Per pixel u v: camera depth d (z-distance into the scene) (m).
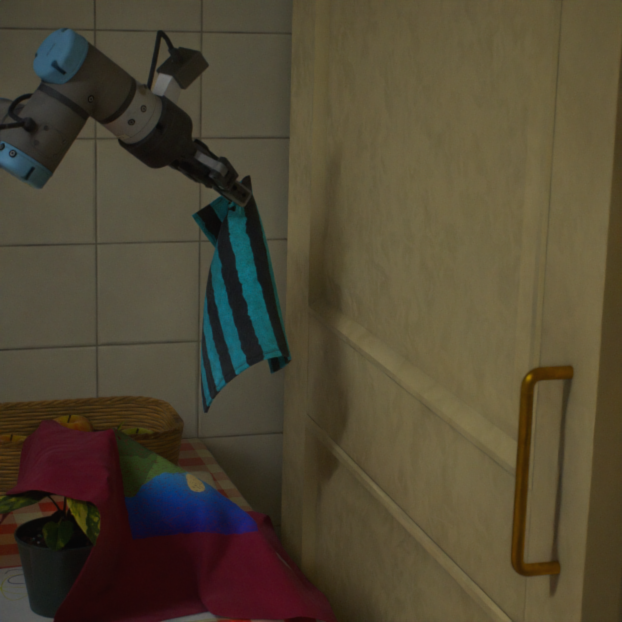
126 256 2.340
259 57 2.333
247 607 1.785
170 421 2.260
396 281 1.843
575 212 1.383
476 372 1.626
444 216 1.690
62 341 2.340
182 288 2.379
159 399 2.310
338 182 2.035
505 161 1.533
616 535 1.402
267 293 1.925
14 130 1.725
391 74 1.828
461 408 1.669
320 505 2.184
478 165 1.596
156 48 1.819
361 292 1.966
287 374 2.286
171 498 1.820
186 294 2.383
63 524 1.746
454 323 1.677
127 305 2.358
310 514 2.218
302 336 2.204
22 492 1.755
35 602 1.757
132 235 2.336
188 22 2.288
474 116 1.600
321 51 2.068
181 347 2.400
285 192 2.395
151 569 1.814
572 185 1.386
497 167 1.551
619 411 1.373
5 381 2.327
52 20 2.227
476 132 1.597
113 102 1.756
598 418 1.368
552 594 1.463
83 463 1.741
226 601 1.788
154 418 2.314
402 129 1.801
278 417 2.477
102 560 1.735
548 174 1.427
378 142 1.881
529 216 1.490
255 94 2.344
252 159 2.366
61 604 1.704
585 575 1.402
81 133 2.277
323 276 2.133
